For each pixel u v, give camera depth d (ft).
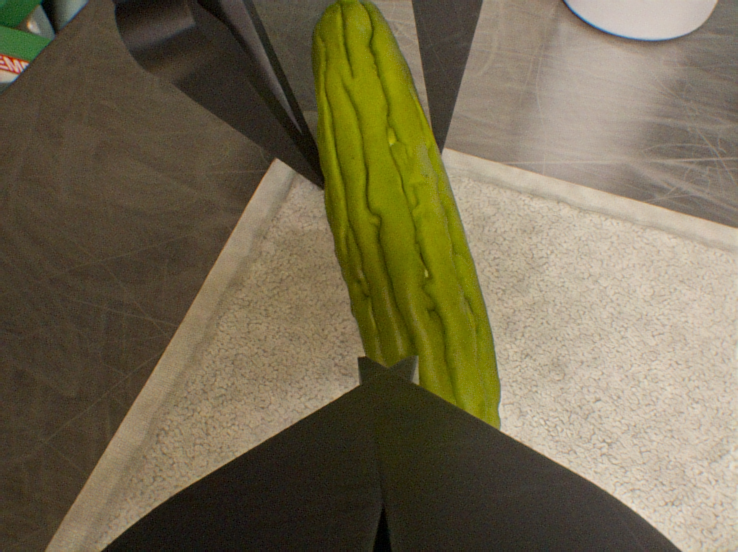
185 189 0.715
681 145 0.772
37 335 0.616
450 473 0.187
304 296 0.638
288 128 0.632
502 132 0.775
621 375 0.603
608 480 0.552
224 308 0.629
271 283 0.645
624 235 0.690
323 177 0.690
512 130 0.778
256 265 0.656
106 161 0.733
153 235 0.681
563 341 0.620
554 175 0.742
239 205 0.706
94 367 0.601
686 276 0.664
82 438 0.565
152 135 0.756
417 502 0.171
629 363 0.610
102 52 0.829
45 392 0.587
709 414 0.586
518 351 0.613
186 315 0.624
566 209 0.706
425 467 0.193
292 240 0.674
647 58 0.854
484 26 0.880
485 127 0.779
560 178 0.740
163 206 0.702
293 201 0.701
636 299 0.648
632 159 0.758
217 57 0.544
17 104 0.776
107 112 0.774
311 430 0.228
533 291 0.649
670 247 0.683
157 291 0.645
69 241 0.674
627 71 0.839
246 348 0.607
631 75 0.835
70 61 0.819
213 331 0.615
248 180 0.725
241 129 0.614
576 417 0.580
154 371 0.592
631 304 0.645
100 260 0.663
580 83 0.825
